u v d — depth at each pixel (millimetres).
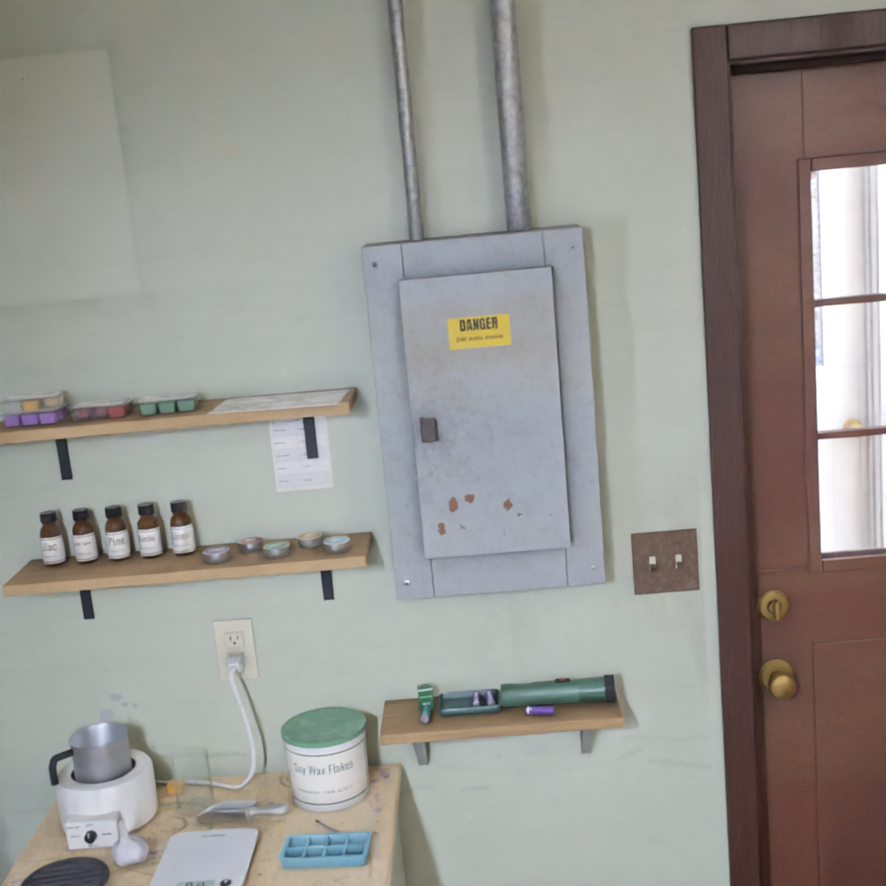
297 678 2335
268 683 2339
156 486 2263
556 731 2182
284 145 2128
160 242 2169
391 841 2084
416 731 2195
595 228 2143
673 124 2103
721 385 2180
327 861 2016
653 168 2119
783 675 2366
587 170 2123
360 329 2191
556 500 2125
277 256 2168
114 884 2031
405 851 2405
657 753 2347
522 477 2118
